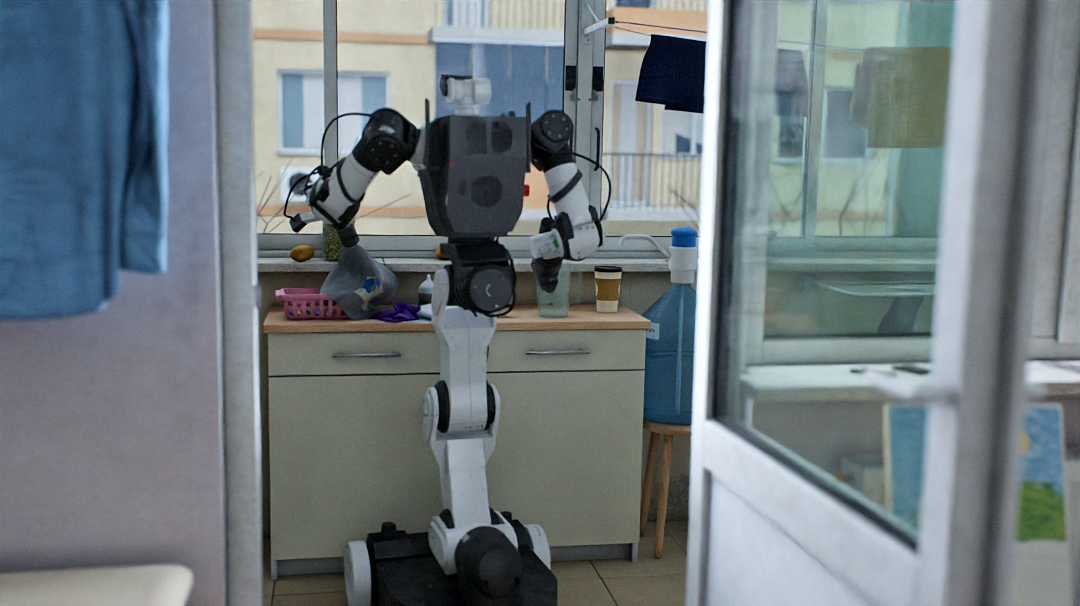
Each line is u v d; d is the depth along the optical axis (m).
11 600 1.772
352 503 3.361
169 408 1.944
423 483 3.392
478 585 2.694
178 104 1.876
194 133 1.887
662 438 3.935
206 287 1.926
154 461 1.952
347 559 3.207
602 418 3.467
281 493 3.317
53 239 1.697
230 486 2.023
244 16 1.913
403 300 3.698
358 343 3.295
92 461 1.933
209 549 1.992
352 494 3.357
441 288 2.844
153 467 1.954
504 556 2.704
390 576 2.984
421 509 3.403
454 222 2.733
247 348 1.993
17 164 1.691
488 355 3.372
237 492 2.027
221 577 2.003
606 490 3.504
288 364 3.266
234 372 1.995
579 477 3.481
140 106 1.708
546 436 3.442
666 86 3.610
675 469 3.961
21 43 1.660
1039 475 1.823
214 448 1.968
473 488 2.980
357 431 3.332
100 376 1.915
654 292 3.853
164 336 1.925
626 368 3.458
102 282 1.716
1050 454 1.829
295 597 3.252
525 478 3.449
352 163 2.816
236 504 2.030
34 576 1.863
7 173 1.688
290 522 3.334
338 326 3.267
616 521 3.525
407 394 3.344
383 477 3.367
